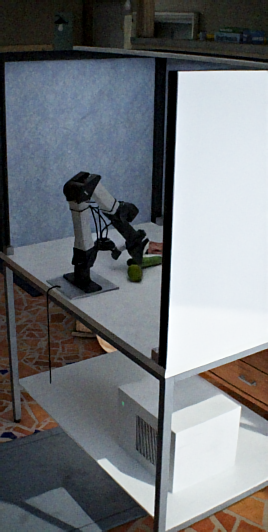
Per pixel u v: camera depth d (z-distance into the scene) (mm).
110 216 2623
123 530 2545
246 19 6537
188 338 1990
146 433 2509
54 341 4084
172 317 1924
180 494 2430
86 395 3083
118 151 3151
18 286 4893
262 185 1976
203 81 1728
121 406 2635
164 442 2099
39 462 2938
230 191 1906
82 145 3026
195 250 1896
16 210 2932
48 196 3005
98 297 2482
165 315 1930
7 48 7093
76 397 3064
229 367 3334
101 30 8854
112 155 3138
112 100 3043
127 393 2582
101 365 3356
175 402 2527
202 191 1844
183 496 2419
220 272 1983
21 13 7072
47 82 2825
